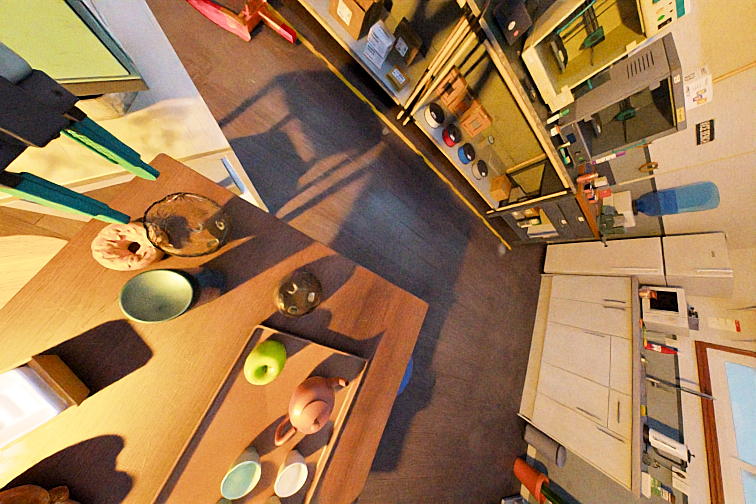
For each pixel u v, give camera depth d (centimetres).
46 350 22.4
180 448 27.9
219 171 65.3
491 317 197.2
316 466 37.2
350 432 41.7
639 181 160.7
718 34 87.9
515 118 163.0
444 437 152.5
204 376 30.1
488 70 142.1
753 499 119.8
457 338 167.9
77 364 23.6
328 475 38.6
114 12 32.3
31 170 26.9
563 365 201.5
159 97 34.9
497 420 192.0
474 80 151.8
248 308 34.0
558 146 119.6
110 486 24.1
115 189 72.2
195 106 37.7
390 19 134.2
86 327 24.3
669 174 146.4
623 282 194.1
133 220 27.3
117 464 24.6
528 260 251.3
